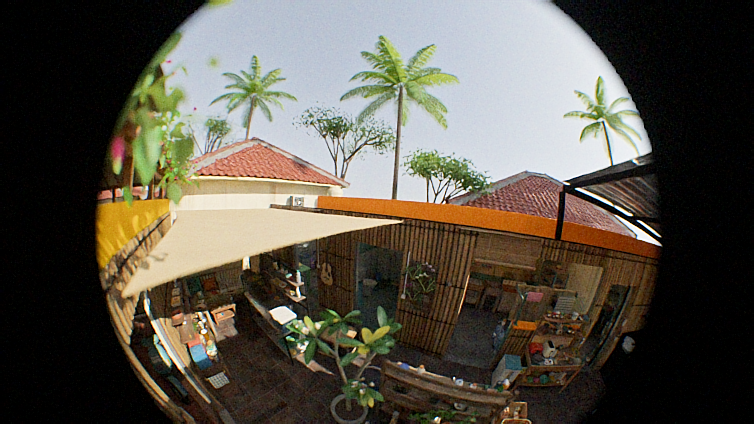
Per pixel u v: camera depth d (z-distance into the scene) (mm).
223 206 3553
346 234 3402
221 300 2799
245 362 1897
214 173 2834
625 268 755
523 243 1870
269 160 4957
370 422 1389
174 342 663
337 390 1905
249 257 3615
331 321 1401
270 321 2290
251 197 4307
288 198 5524
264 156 5083
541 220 1747
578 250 1399
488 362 2338
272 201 4987
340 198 3422
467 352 2728
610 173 547
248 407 1099
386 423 1380
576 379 920
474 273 4743
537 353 1490
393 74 6094
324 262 3813
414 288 2766
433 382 1060
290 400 1513
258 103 8630
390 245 2942
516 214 1942
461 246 2363
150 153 136
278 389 1638
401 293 2933
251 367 1852
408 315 2915
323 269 3640
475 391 874
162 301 785
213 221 1924
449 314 2524
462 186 5698
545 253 1717
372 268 6088
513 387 1477
